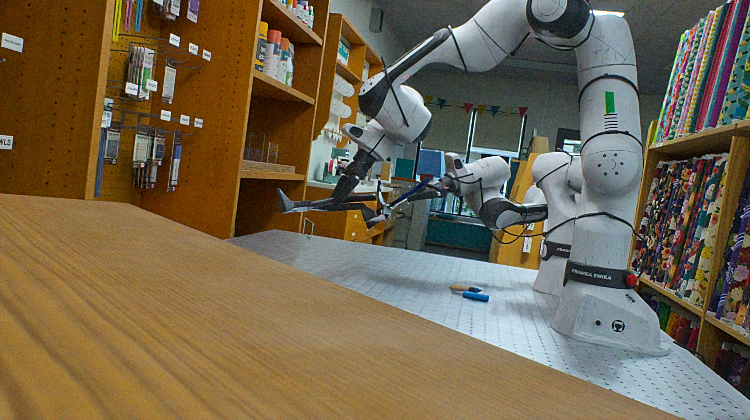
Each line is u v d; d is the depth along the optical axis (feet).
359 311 0.807
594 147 3.928
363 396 0.505
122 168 7.182
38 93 4.697
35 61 4.692
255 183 10.342
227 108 7.420
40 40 4.680
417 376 0.575
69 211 1.394
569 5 4.034
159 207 7.606
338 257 6.273
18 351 0.499
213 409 0.440
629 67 4.087
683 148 9.934
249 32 7.345
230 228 7.461
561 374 0.647
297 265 5.445
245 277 0.925
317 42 9.857
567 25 4.079
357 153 5.110
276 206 10.295
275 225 10.309
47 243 0.976
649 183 11.155
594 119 4.085
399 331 0.732
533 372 0.640
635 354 3.870
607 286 4.070
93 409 0.413
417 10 23.089
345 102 16.968
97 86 4.615
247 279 0.913
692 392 3.207
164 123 7.559
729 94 7.744
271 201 10.306
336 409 0.471
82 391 0.439
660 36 22.067
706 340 7.323
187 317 0.666
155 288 0.777
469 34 4.491
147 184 7.302
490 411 0.511
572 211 5.777
